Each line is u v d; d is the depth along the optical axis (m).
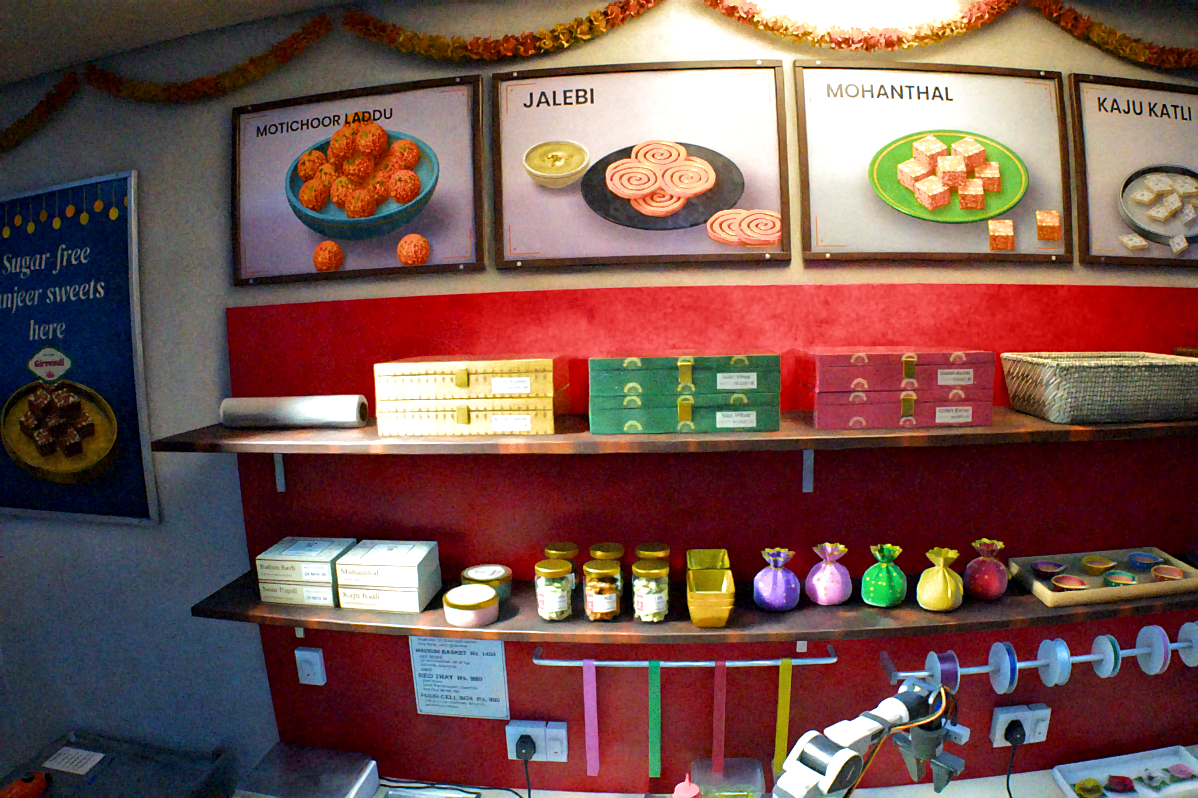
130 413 1.540
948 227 1.328
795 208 1.367
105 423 1.550
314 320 1.463
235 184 1.446
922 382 1.131
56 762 1.523
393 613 1.306
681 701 1.479
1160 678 1.373
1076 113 1.266
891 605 1.244
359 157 1.422
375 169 1.422
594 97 1.367
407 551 1.372
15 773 1.427
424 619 1.280
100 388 1.542
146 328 1.526
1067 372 1.074
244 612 1.286
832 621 1.211
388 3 1.394
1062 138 1.276
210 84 1.400
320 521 1.512
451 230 1.421
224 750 1.556
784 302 1.371
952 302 1.339
